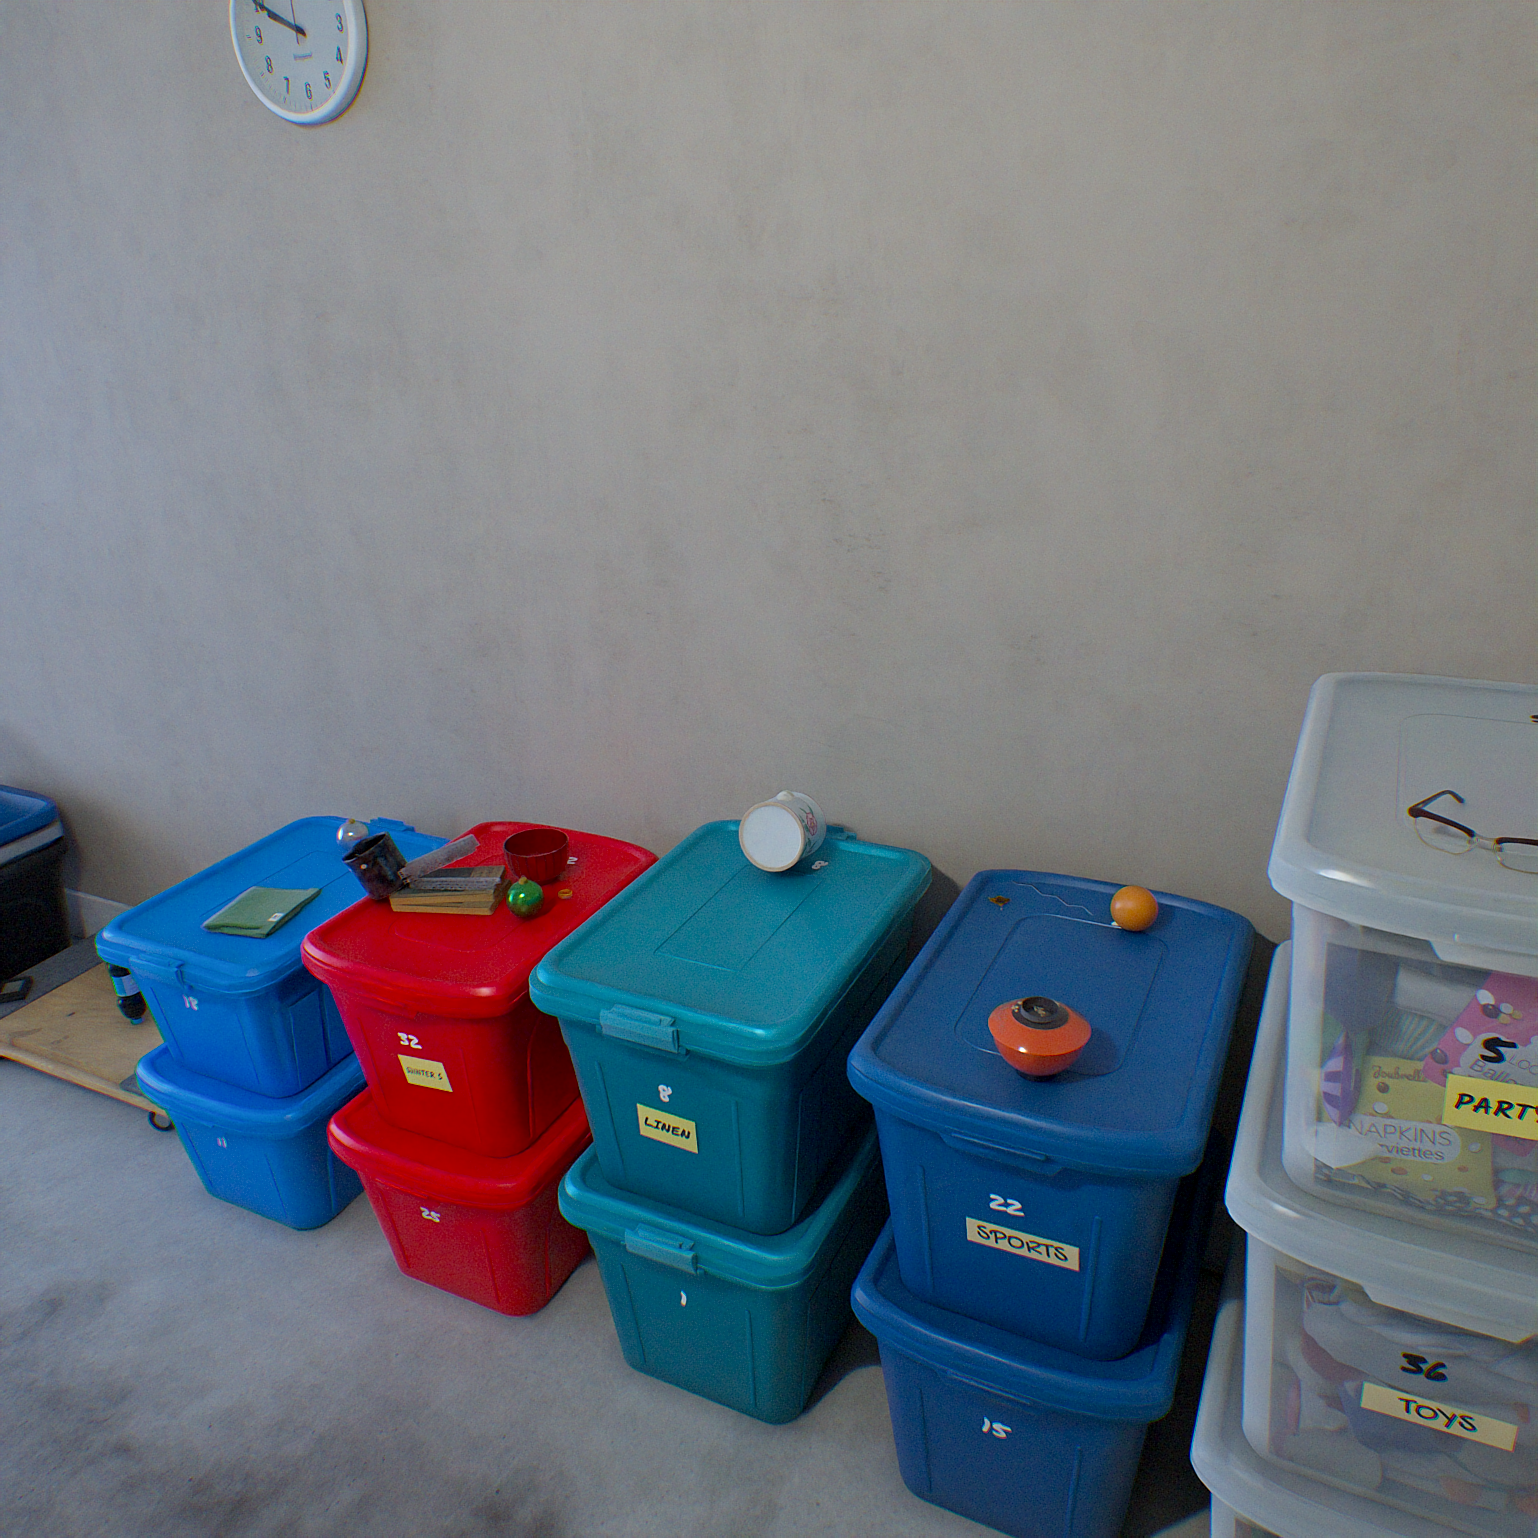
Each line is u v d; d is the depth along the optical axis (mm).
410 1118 2094
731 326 1939
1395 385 1572
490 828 2382
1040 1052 1427
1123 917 1763
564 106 1927
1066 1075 1491
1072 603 1861
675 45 1816
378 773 2677
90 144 2382
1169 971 1691
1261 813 1852
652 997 1664
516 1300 2124
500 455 2225
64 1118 2711
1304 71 1493
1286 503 1679
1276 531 1698
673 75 1833
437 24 1970
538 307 2079
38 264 2564
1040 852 2039
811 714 2137
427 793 2632
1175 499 1741
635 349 2028
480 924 2052
